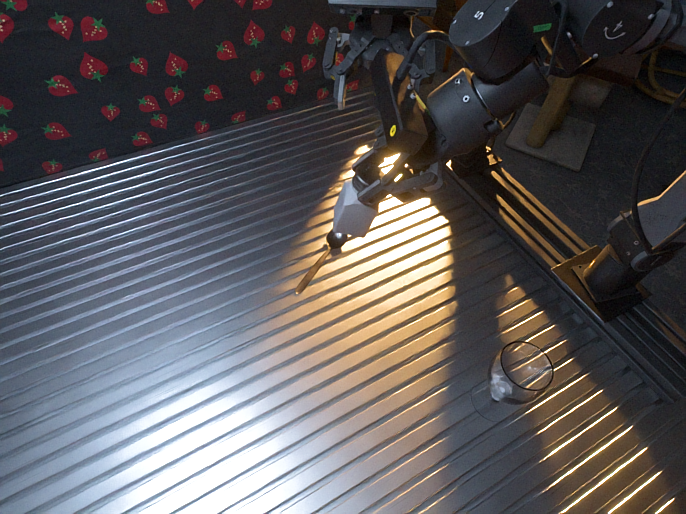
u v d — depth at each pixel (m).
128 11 0.824
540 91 0.407
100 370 0.711
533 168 2.150
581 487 0.637
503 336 0.777
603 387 0.740
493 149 2.227
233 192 0.966
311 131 1.108
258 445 0.662
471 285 0.841
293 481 0.624
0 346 0.734
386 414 0.686
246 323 0.772
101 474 0.622
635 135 2.341
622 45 0.378
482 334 0.778
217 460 0.637
